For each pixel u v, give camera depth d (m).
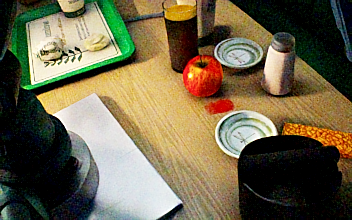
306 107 0.564
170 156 0.517
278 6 1.342
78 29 0.790
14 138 0.342
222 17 0.779
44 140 0.379
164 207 0.444
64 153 0.403
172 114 0.577
